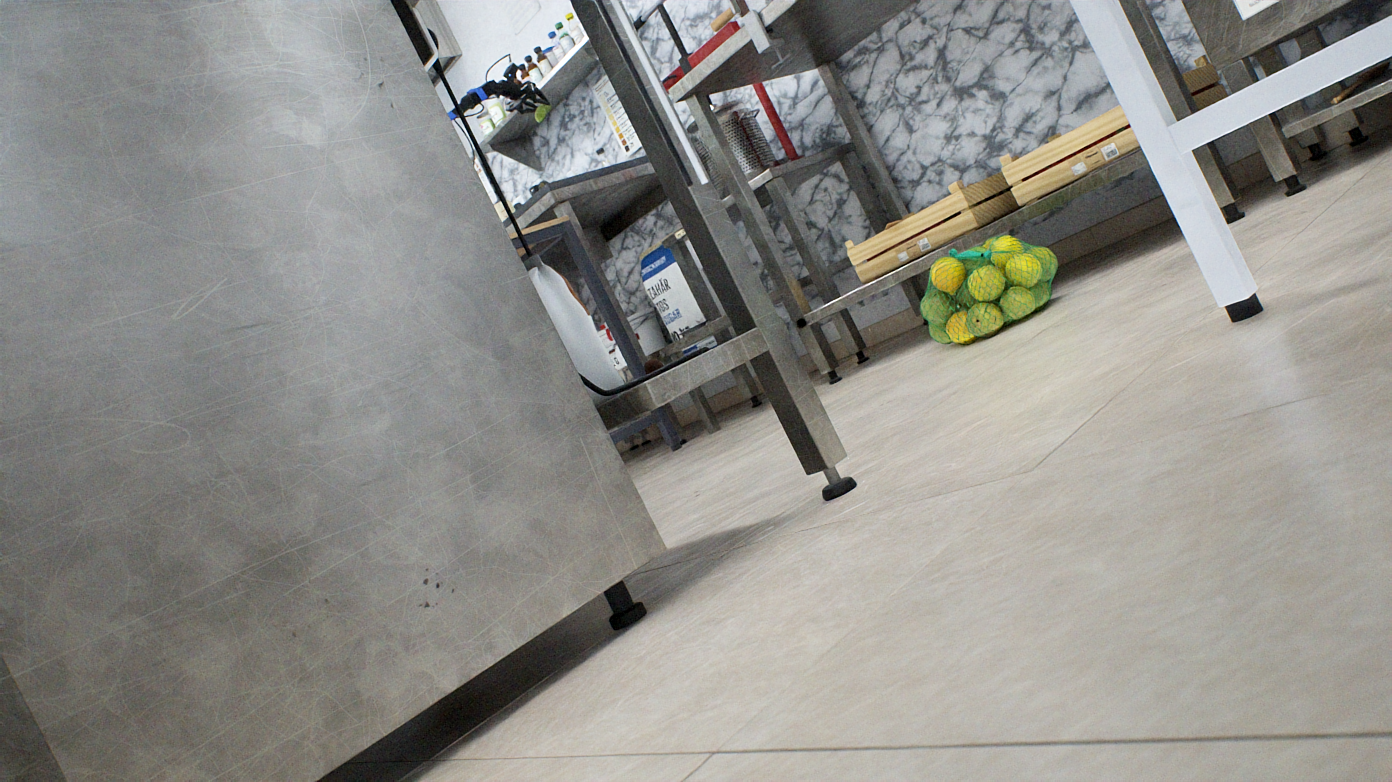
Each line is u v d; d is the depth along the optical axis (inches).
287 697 32.47
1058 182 89.83
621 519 41.99
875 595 30.27
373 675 34.26
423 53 54.18
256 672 32.13
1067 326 65.88
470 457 38.67
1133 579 22.40
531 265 51.97
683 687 30.58
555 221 122.97
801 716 23.93
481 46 169.86
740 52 101.53
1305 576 18.82
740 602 37.22
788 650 29.19
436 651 35.78
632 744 27.82
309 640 33.35
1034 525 29.39
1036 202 86.92
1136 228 108.79
